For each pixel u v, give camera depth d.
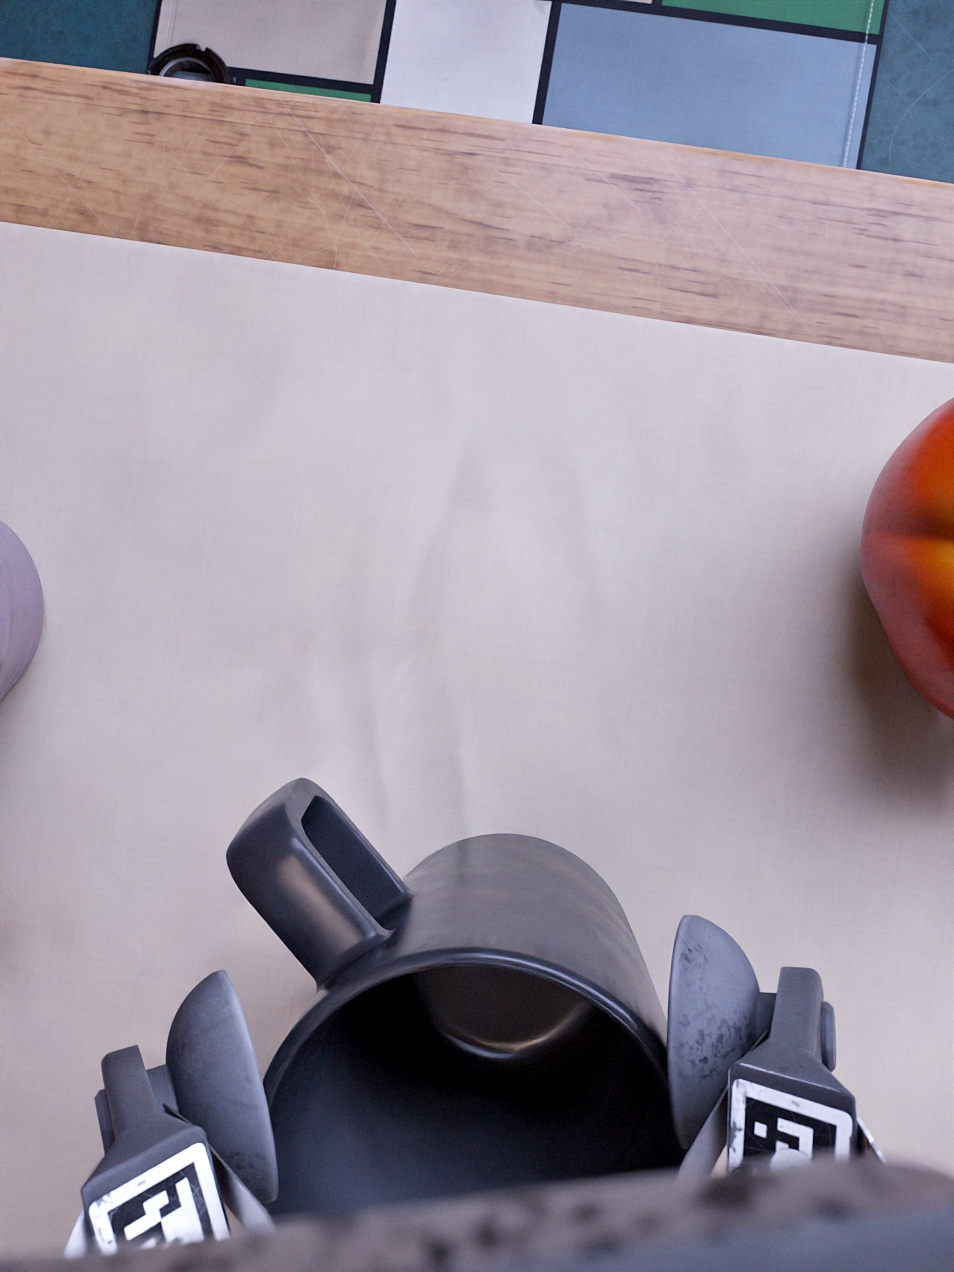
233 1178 0.160
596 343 0.288
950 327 0.281
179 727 0.302
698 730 0.291
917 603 0.237
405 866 0.299
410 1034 0.287
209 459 0.298
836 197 0.282
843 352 0.283
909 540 0.240
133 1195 0.153
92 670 0.303
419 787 0.298
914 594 0.237
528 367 0.290
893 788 0.288
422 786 0.298
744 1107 0.161
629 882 0.295
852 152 0.546
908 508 0.238
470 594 0.294
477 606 0.294
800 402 0.284
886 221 0.281
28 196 0.299
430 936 0.195
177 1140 0.158
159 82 0.295
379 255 0.292
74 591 0.303
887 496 0.246
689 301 0.286
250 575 0.298
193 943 0.305
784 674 0.288
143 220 0.297
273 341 0.295
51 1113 0.311
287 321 0.294
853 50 0.543
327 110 0.291
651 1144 0.212
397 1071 0.268
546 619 0.293
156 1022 0.307
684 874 0.293
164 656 0.302
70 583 0.303
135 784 0.304
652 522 0.289
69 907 0.308
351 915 0.205
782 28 0.545
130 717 0.303
